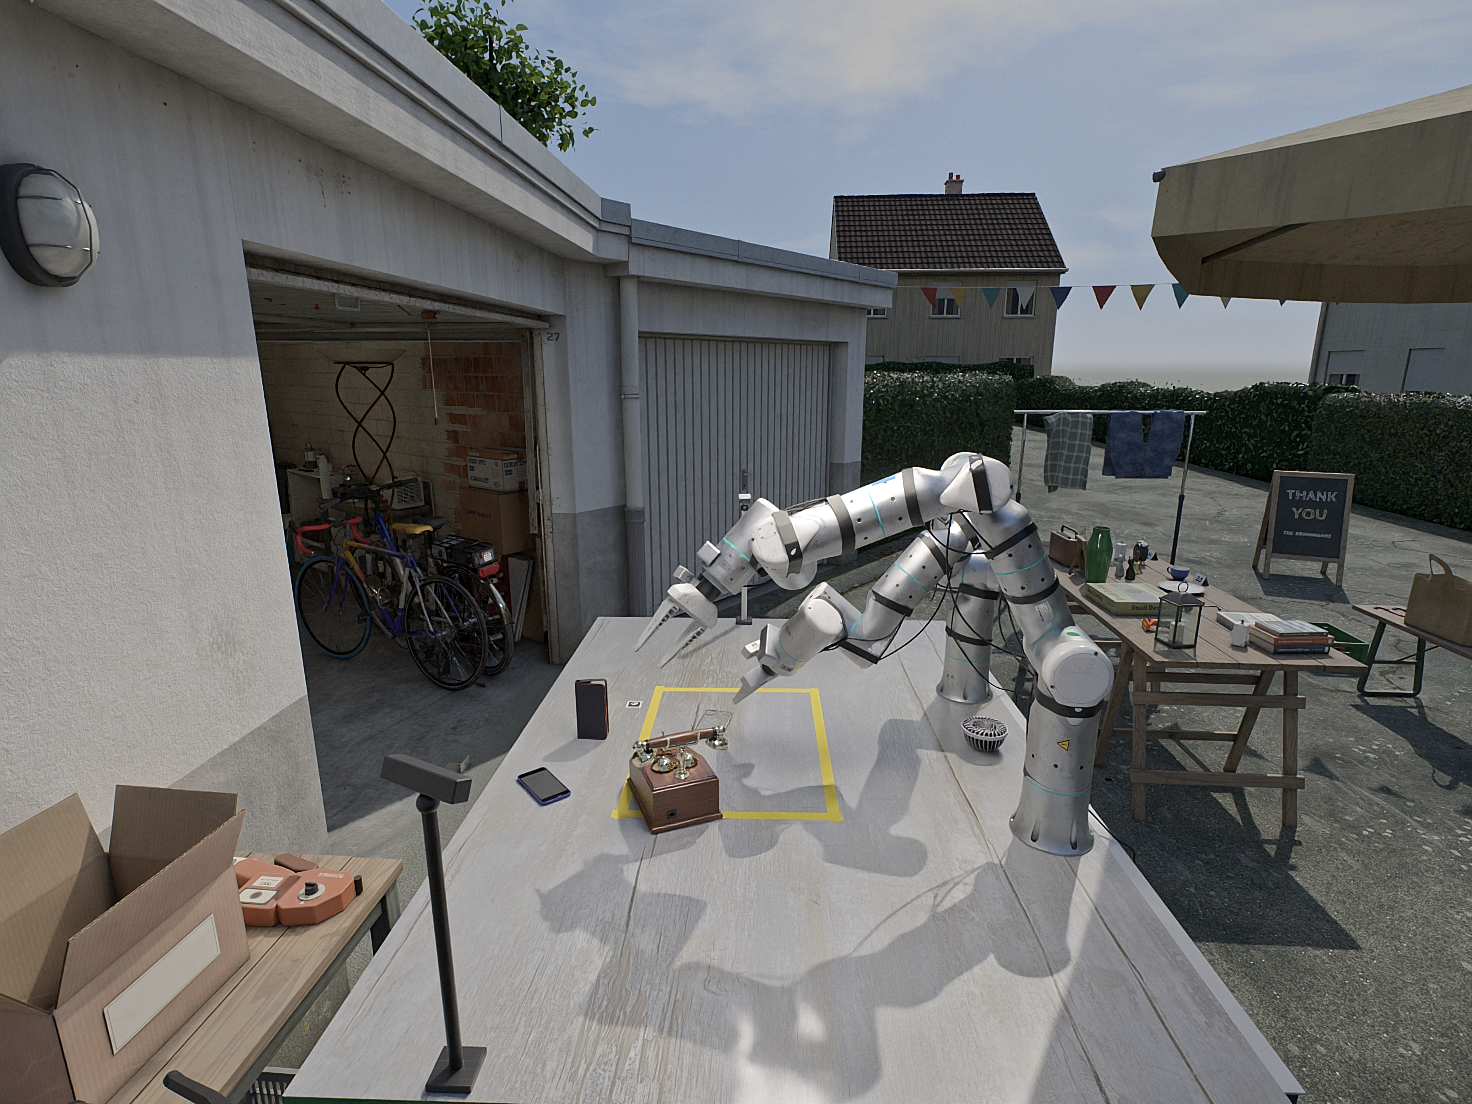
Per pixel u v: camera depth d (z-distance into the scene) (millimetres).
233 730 1693
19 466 1213
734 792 1644
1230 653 2820
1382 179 996
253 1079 1148
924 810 1578
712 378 5378
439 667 4414
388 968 1162
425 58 2030
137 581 1437
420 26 13577
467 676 4428
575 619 4538
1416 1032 2061
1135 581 3773
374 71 1841
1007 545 1397
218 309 1627
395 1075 986
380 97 1871
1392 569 6819
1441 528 8575
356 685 4301
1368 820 3028
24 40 1209
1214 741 3668
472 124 2364
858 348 6574
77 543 1314
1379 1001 2162
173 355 1511
